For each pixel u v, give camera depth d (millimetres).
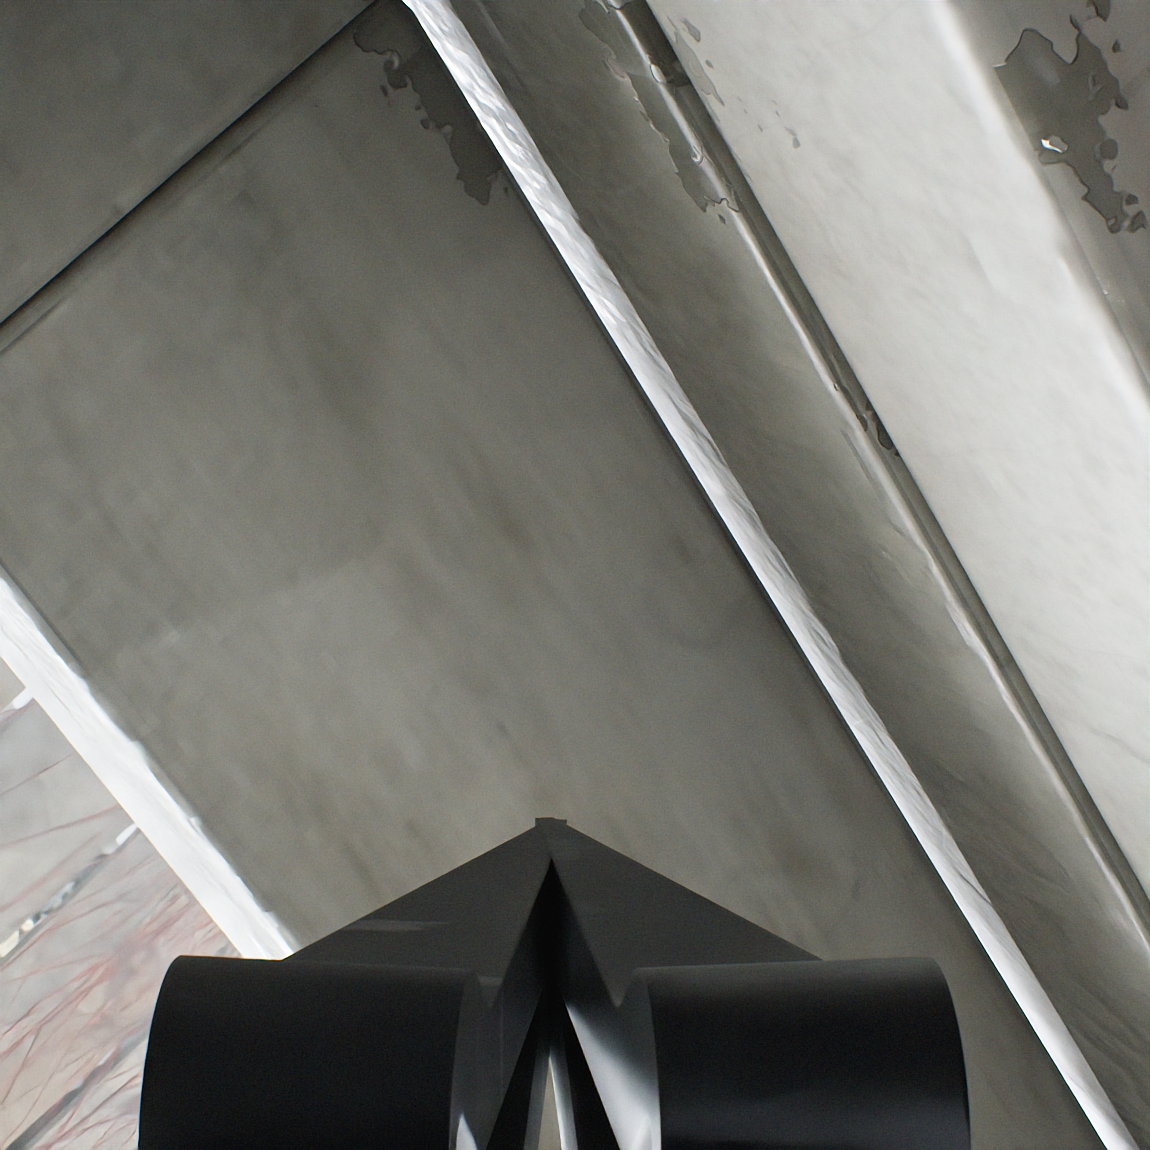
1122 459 246
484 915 231
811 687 334
